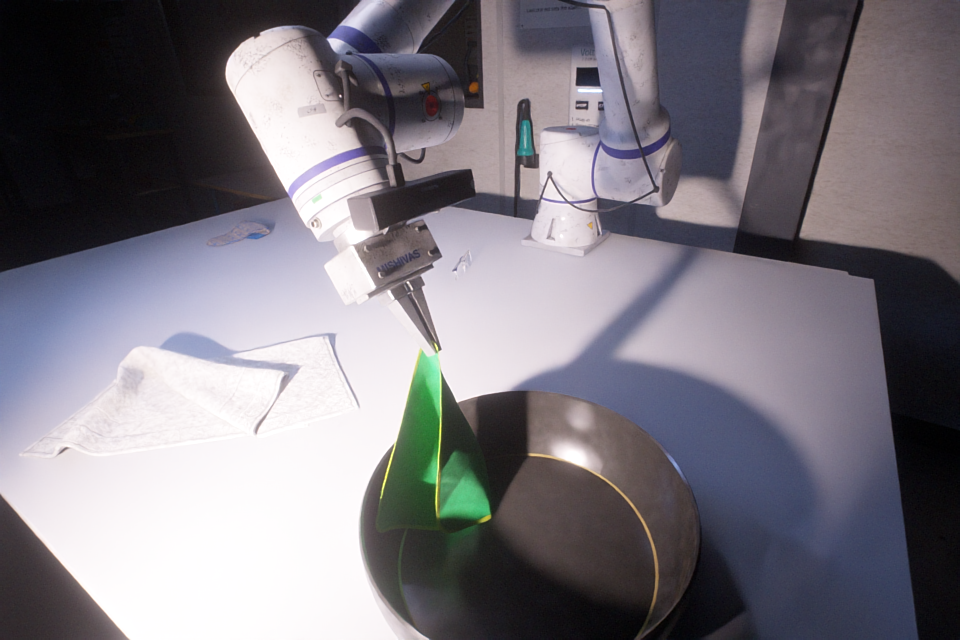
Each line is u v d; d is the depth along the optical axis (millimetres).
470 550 522
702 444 665
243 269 1248
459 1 7654
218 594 488
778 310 1006
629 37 901
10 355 895
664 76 1910
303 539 542
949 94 1504
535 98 2233
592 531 541
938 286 1707
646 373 815
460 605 470
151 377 817
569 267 1227
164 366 793
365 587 492
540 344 902
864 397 750
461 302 1061
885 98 1587
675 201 2077
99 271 1250
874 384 779
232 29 6030
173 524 563
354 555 524
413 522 543
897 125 1598
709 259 1261
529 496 585
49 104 4800
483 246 1373
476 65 2839
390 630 455
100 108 4593
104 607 482
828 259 1856
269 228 1549
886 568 502
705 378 800
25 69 4603
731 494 589
